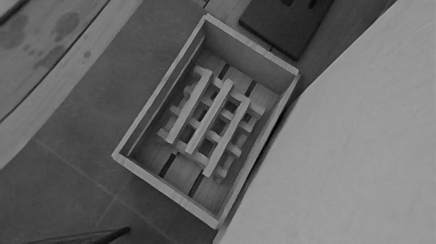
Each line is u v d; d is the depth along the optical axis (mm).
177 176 516
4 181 508
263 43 609
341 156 166
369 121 158
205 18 479
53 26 589
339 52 613
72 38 586
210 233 505
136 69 568
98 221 500
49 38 583
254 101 558
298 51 590
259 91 563
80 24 594
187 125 517
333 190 150
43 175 513
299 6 614
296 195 202
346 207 128
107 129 537
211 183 517
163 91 471
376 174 121
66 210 502
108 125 539
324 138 216
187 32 593
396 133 125
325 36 620
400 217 95
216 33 498
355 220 116
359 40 304
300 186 205
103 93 553
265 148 527
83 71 572
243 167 484
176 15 600
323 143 212
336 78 300
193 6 608
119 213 505
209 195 512
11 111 547
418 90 131
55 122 535
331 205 143
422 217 88
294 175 236
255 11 606
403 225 92
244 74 570
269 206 256
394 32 212
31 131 540
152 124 510
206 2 625
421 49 155
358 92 205
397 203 99
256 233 248
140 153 522
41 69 568
